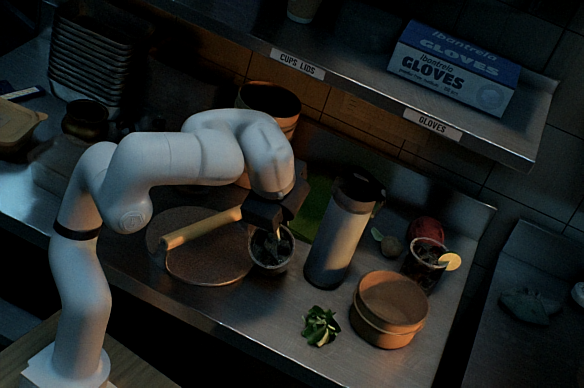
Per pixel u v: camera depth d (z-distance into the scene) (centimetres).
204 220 160.9
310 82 191.9
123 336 188.6
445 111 153.0
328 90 191.2
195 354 184.0
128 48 178.3
